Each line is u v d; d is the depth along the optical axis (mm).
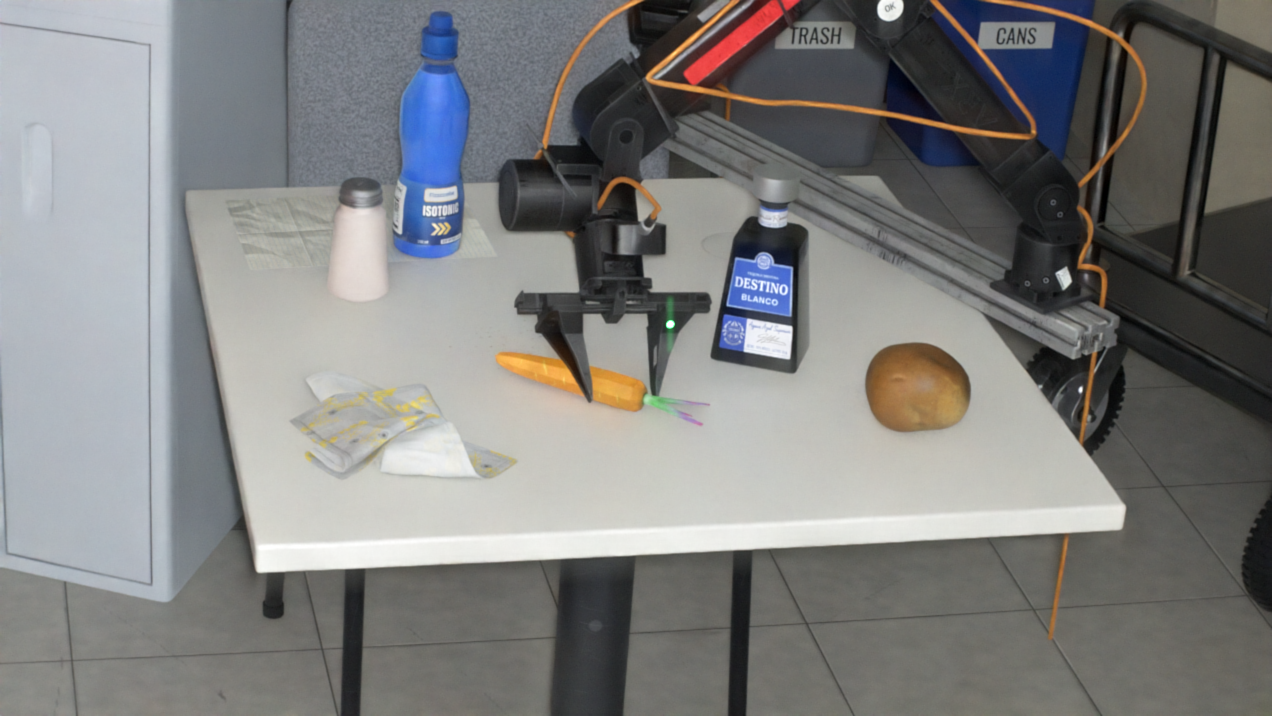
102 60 3260
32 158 3354
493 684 3440
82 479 3511
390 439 2348
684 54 2435
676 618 3607
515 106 3269
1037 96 5025
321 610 3567
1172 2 4786
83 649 3444
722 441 2427
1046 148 2574
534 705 3405
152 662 3430
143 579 3549
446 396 2469
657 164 3340
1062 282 2637
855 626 3617
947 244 2763
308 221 2788
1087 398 2773
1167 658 3590
